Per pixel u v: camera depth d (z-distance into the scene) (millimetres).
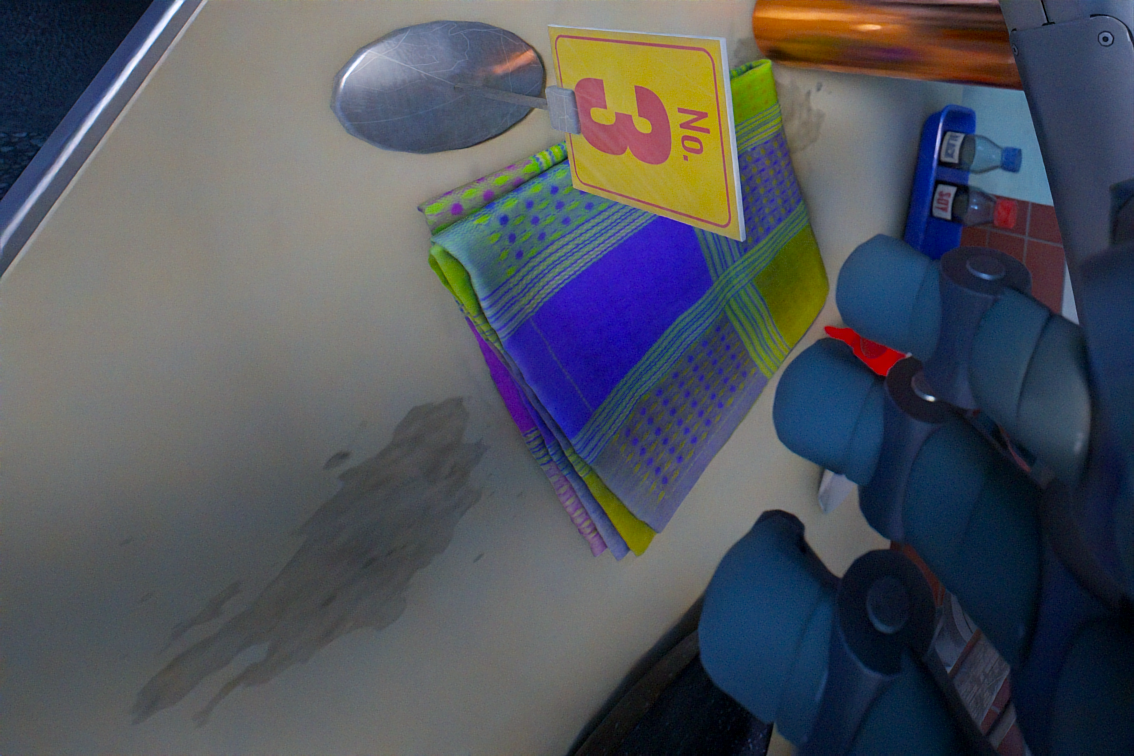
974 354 63
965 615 202
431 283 174
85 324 117
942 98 607
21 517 111
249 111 137
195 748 133
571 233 205
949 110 552
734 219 119
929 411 73
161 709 128
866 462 70
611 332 224
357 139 156
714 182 120
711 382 276
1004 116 687
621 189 138
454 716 184
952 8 250
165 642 128
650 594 258
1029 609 54
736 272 295
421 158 170
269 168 141
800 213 343
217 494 135
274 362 143
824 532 404
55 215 113
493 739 196
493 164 189
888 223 488
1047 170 137
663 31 254
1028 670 53
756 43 309
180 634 130
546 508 211
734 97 278
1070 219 130
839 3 280
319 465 151
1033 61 127
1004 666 129
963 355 65
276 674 145
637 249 234
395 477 167
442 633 180
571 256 207
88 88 125
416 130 165
